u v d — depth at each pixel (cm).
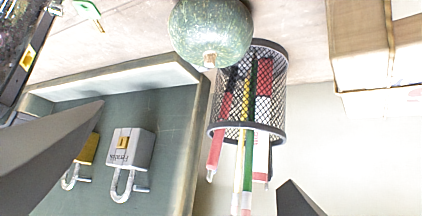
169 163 29.5
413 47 11.2
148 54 30.2
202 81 32.5
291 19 21.2
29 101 46.0
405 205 23.2
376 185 24.6
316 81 30.9
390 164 24.7
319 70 28.4
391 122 26.0
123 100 38.7
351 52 12.5
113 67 33.6
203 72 32.7
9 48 14.5
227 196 32.1
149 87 35.7
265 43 24.0
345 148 27.3
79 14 23.9
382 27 12.0
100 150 36.9
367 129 26.9
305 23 21.4
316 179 27.6
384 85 14.3
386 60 12.1
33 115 46.6
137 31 26.0
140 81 34.1
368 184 24.9
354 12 13.2
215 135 22.7
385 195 24.0
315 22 21.1
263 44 23.9
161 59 29.0
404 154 24.5
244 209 18.2
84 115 6.8
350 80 14.5
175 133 30.8
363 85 14.8
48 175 5.9
